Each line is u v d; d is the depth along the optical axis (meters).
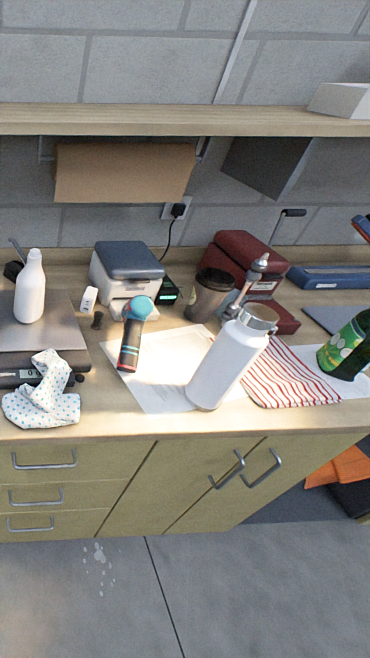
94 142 0.875
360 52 0.836
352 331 0.752
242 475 0.869
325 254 1.212
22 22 0.769
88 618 1.090
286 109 0.834
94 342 0.883
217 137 0.952
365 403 0.743
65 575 1.178
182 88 0.869
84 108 0.798
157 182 0.897
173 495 0.951
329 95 0.777
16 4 0.748
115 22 0.777
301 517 1.242
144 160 0.862
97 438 0.680
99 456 0.768
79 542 1.257
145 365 0.821
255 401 0.738
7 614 1.095
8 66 0.822
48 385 0.703
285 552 1.241
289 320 0.899
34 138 0.932
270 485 0.935
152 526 1.132
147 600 1.128
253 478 0.896
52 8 0.755
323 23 0.796
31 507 0.961
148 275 0.928
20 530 0.983
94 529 1.124
